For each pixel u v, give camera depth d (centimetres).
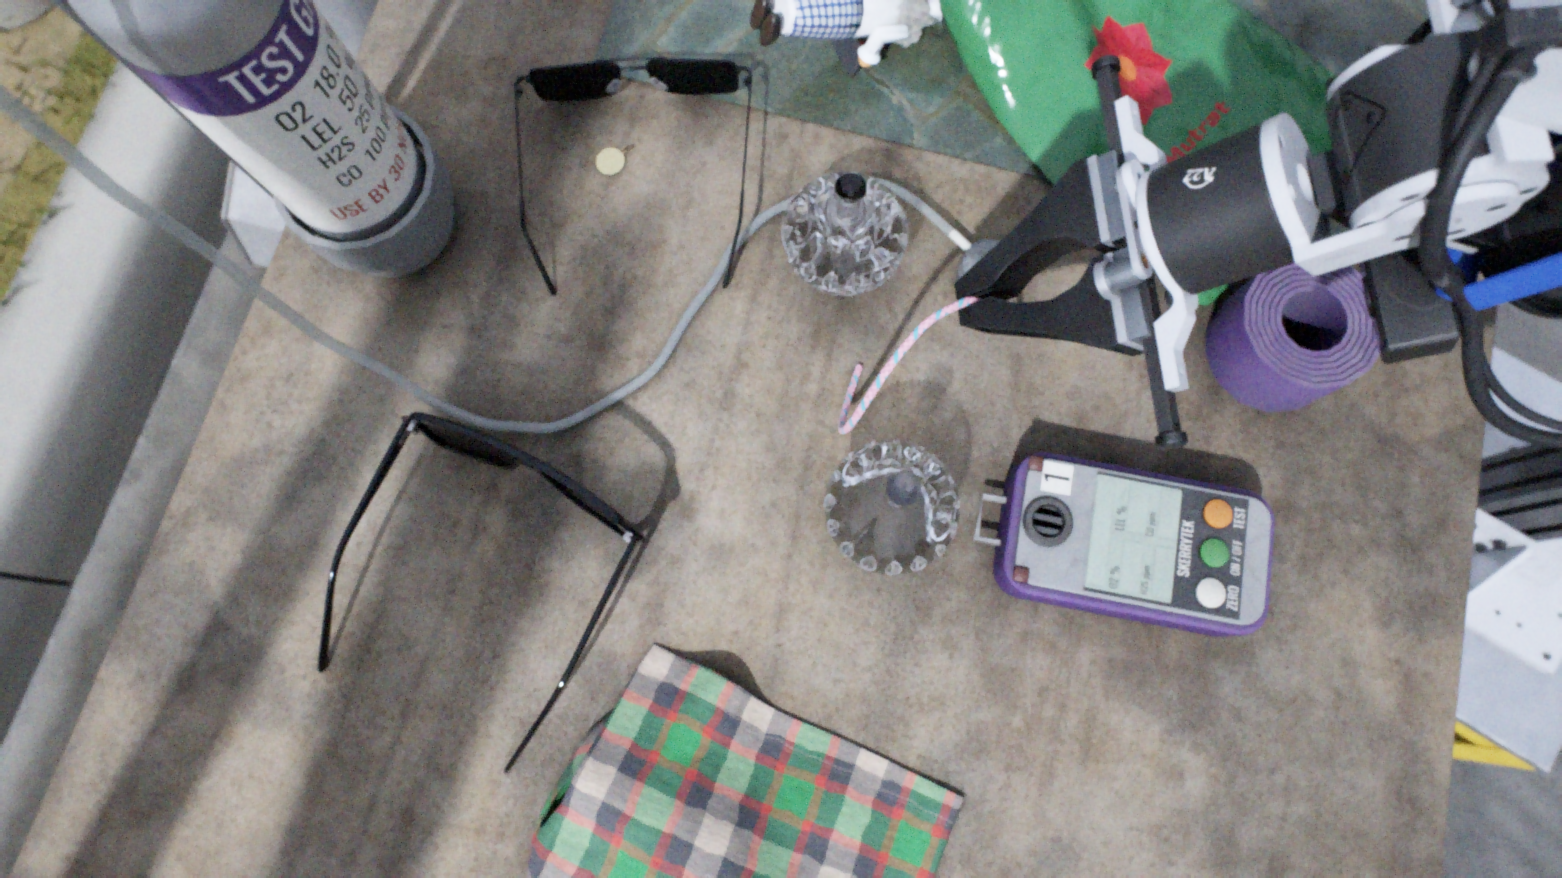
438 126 56.7
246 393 52.9
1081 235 40.4
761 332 53.6
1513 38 27.4
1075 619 50.0
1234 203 34.3
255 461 52.1
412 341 53.6
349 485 51.7
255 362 53.4
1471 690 86.6
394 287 54.3
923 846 47.3
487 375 53.1
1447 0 30.8
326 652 49.0
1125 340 38.7
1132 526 47.6
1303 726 48.7
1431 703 48.9
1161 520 47.7
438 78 57.4
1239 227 34.5
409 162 48.0
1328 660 49.5
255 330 53.8
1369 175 31.4
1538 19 27.5
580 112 56.8
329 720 48.9
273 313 54.0
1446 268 33.0
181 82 35.7
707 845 44.6
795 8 50.5
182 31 33.5
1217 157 35.1
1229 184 34.4
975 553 50.8
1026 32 53.7
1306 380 48.1
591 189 55.7
